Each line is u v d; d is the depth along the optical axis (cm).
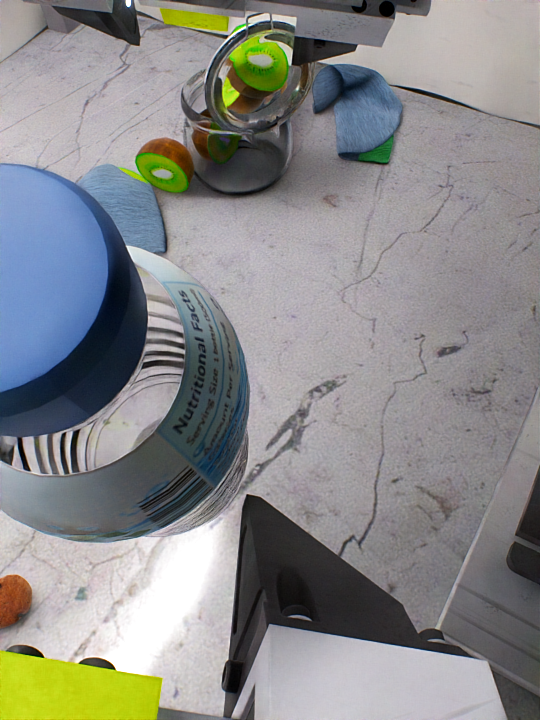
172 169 58.3
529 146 64.7
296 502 45.0
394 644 11.5
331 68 66.8
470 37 63.2
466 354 51.1
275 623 11.2
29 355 7.1
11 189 7.6
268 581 12.7
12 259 7.4
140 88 74.1
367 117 67.7
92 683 8.0
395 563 42.2
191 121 57.1
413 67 69.3
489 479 45.1
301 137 67.4
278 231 59.9
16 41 80.1
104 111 72.0
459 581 40.0
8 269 7.3
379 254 57.5
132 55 78.2
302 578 13.2
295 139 67.3
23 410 7.3
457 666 11.1
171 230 60.7
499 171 62.8
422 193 61.6
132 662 39.7
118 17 30.2
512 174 62.5
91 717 7.6
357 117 67.4
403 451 46.7
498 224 58.8
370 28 27.7
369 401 49.2
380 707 10.0
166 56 77.6
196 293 12.0
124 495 10.9
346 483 45.5
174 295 11.2
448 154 64.6
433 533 43.2
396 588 41.3
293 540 15.0
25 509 11.0
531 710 37.0
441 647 11.8
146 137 68.9
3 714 7.3
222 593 41.8
